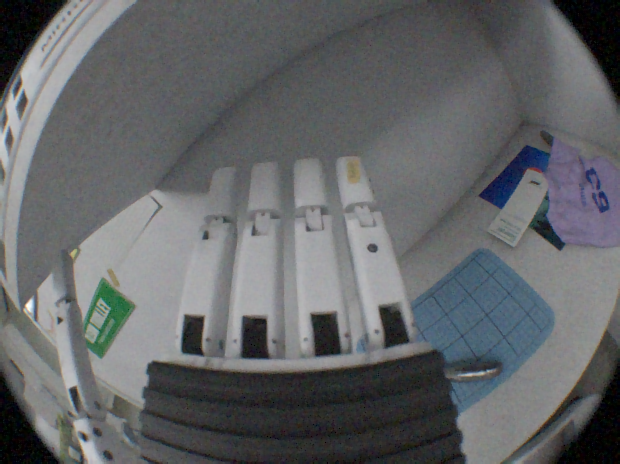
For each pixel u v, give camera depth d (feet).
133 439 0.827
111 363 1.395
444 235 1.366
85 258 1.006
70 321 0.165
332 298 0.218
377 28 0.880
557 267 0.628
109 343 1.291
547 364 0.421
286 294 1.440
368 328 0.204
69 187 0.214
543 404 0.303
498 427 0.411
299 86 0.972
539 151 1.032
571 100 0.537
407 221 1.427
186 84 0.352
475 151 1.336
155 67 0.209
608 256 0.301
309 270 0.239
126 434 0.816
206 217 0.302
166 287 1.234
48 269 0.246
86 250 0.990
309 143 1.104
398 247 1.494
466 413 0.580
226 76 0.495
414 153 1.245
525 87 1.005
